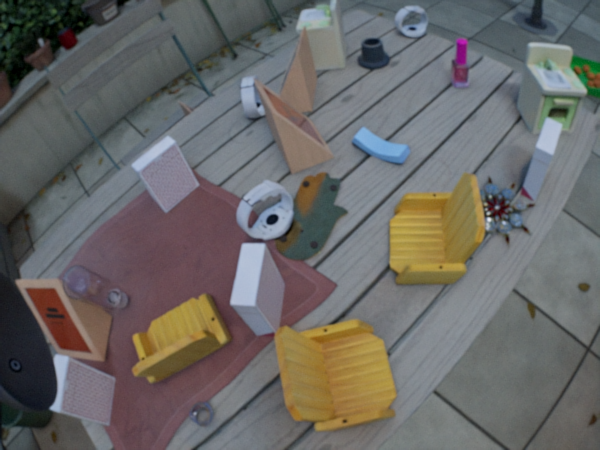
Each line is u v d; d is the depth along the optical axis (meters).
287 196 0.488
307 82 0.589
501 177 0.490
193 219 0.546
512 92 0.577
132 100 2.020
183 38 2.005
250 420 0.386
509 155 0.507
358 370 0.389
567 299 1.050
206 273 0.493
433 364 0.384
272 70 0.714
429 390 0.370
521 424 0.891
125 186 0.619
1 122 1.452
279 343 0.336
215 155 0.611
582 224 1.173
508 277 0.416
